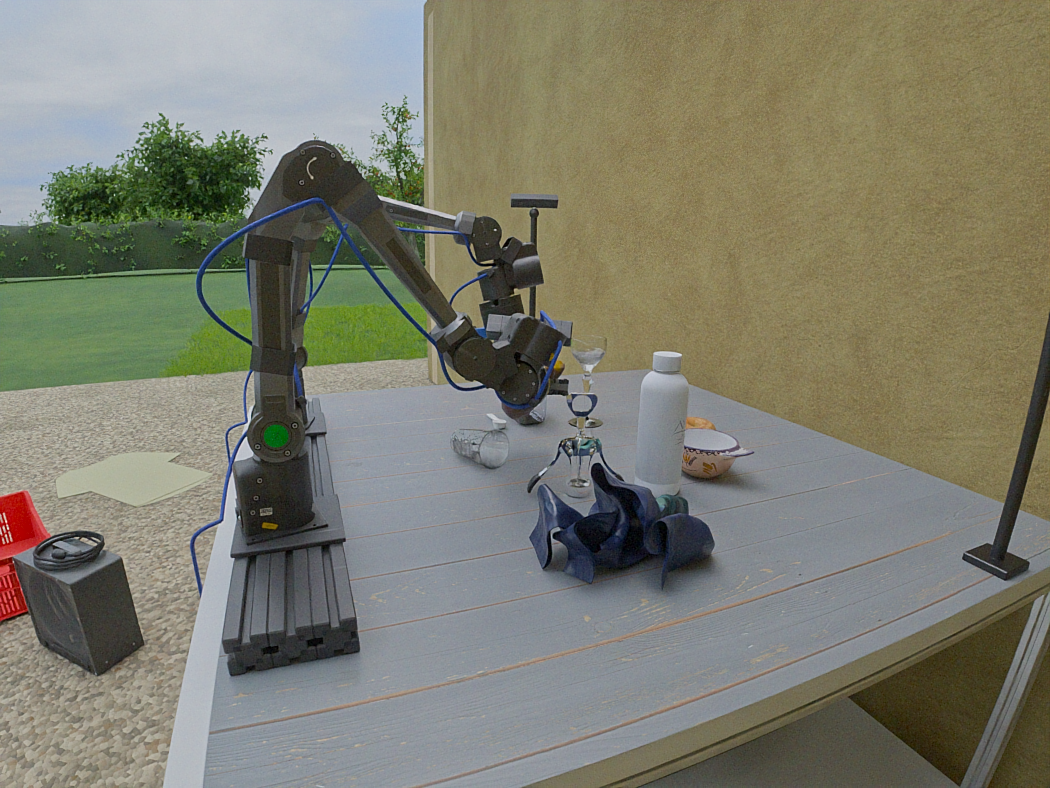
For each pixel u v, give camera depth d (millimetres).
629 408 1353
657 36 1681
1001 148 876
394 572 659
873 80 1075
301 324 1003
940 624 568
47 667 1384
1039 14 777
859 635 549
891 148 1065
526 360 719
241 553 602
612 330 2113
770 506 844
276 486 630
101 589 1381
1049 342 585
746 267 1473
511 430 1179
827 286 1251
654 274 1843
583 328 2313
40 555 1404
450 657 522
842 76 1138
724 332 1576
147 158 34364
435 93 3939
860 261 1166
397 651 527
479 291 3441
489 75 2973
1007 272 899
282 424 606
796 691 489
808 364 1324
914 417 1091
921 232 1034
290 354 600
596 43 1996
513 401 731
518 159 2733
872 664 531
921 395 1073
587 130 2123
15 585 1554
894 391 1126
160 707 1303
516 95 2681
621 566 668
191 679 476
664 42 1656
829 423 1284
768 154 1357
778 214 1354
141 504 2382
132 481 2615
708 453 905
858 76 1104
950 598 604
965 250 961
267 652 492
